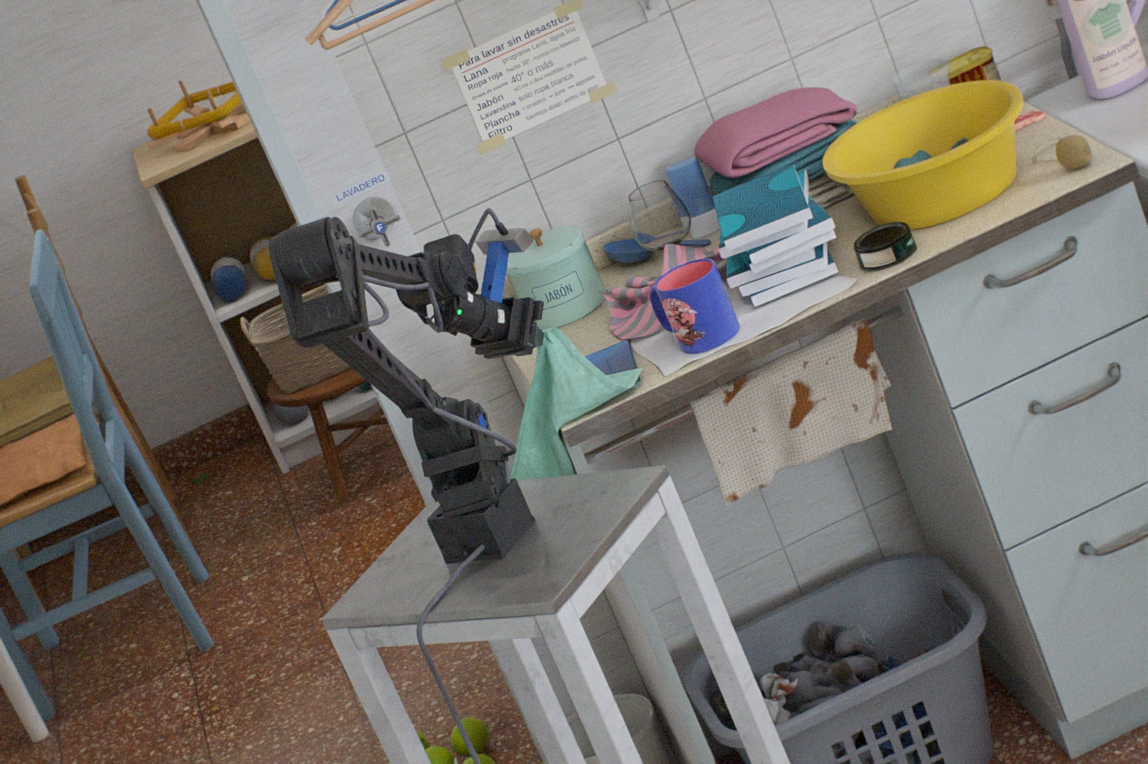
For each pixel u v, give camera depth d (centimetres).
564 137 417.2
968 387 384.9
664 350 381.3
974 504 398.8
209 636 576.2
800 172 395.1
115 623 608.0
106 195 654.4
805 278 380.3
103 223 656.2
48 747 562.6
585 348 394.0
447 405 344.5
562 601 330.4
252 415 677.1
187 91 651.4
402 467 624.5
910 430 420.6
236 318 668.0
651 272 411.6
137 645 592.1
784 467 390.5
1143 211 391.7
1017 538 393.6
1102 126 401.5
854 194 407.6
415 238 416.6
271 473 653.6
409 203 414.8
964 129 399.8
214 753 530.0
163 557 568.3
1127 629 402.0
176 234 627.6
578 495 353.9
